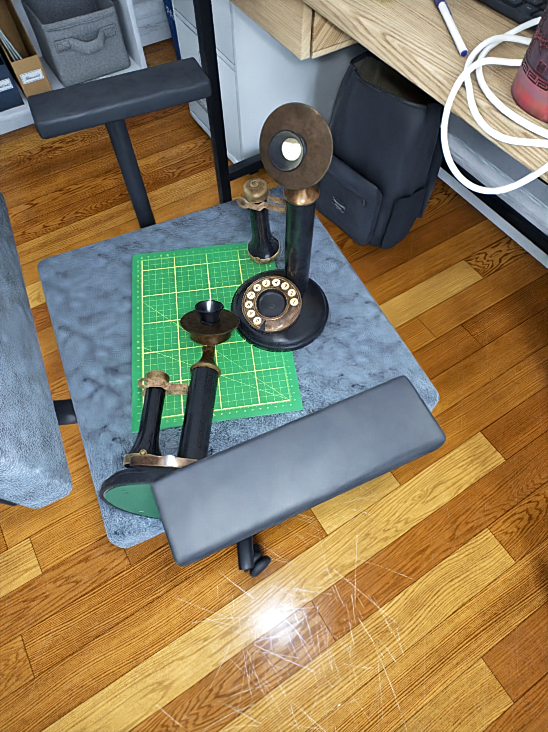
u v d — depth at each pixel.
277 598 0.925
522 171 1.276
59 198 1.483
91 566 0.955
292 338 0.635
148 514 0.515
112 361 0.643
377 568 0.952
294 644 0.887
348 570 0.950
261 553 0.914
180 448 0.538
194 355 0.644
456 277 1.322
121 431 0.593
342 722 0.829
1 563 0.958
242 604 0.920
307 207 0.533
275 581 0.940
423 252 1.368
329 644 0.887
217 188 1.504
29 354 0.456
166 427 0.592
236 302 0.664
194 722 0.829
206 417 0.559
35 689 0.854
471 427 1.100
